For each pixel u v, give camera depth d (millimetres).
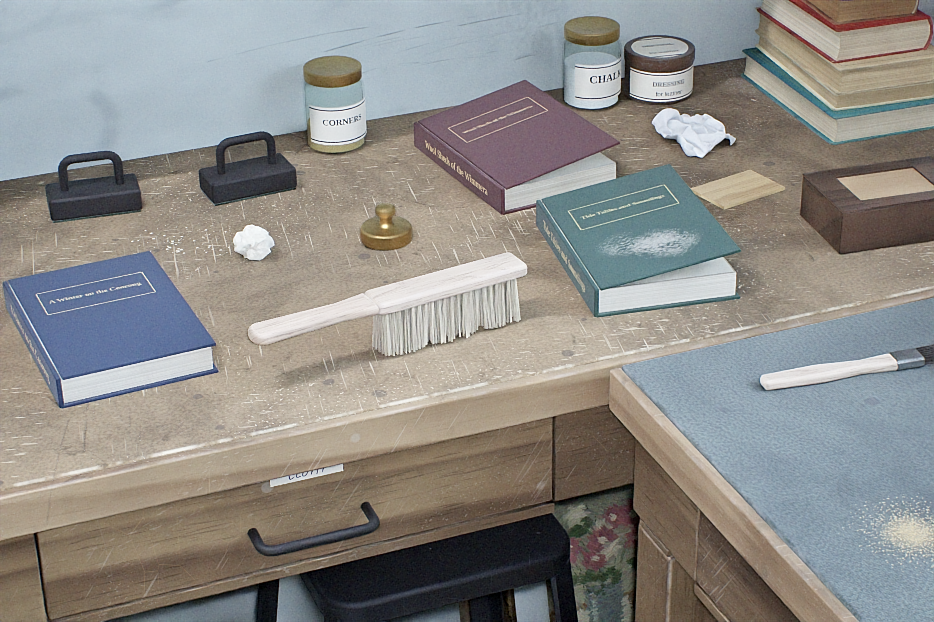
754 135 2297
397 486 1831
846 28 2239
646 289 1911
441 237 2070
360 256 2034
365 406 1768
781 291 1951
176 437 1726
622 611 2689
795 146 2267
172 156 2269
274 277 1995
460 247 2049
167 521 1752
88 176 2223
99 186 2132
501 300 1883
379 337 1844
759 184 2167
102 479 1679
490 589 1972
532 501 1900
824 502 1621
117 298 1891
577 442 1888
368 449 1770
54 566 1728
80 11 2167
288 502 1792
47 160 2231
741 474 1660
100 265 1954
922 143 2269
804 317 1906
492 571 1966
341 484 1806
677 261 1913
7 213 2139
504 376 1811
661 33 2462
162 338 1819
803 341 1861
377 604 1926
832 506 1615
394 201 2151
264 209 2138
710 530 1737
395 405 1774
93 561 1741
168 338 1819
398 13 2313
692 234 1954
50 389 1795
